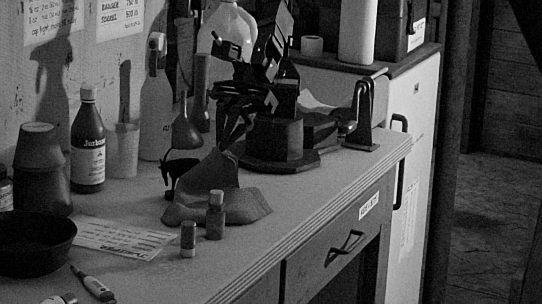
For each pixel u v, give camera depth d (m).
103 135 1.977
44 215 1.727
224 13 2.500
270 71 1.958
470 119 5.855
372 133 2.512
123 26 2.351
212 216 1.801
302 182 2.134
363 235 2.230
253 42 2.466
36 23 2.050
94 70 2.269
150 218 1.887
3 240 1.704
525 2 3.433
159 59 2.163
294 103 2.219
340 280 2.787
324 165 2.251
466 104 5.840
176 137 2.293
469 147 5.934
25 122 2.065
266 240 1.826
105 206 1.928
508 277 4.271
